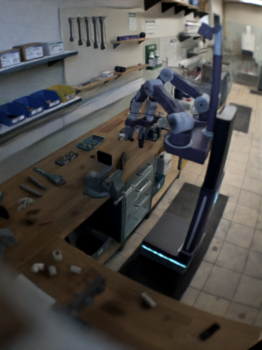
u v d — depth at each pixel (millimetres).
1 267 176
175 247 1610
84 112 1909
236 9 5631
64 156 1691
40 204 1287
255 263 1485
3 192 1387
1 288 88
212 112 1156
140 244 1953
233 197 2314
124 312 693
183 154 1169
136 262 1778
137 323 641
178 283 1522
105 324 651
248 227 1883
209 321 580
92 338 118
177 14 3045
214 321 573
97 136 1942
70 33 1569
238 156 3023
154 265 1724
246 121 4036
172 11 2885
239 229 1892
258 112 4428
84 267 907
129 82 2411
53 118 1684
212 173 1194
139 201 1859
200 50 3858
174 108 1132
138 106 1540
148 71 2689
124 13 1992
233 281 1400
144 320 649
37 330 122
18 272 877
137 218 1947
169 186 2475
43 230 1112
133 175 1617
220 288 1379
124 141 1875
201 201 1296
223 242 1804
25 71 1413
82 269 898
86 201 1296
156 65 2702
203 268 1604
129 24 2092
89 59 1802
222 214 2121
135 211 1855
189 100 2893
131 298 749
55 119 1682
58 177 1473
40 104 1385
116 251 1800
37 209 1251
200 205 1311
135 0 2125
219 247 1763
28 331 112
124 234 1829
